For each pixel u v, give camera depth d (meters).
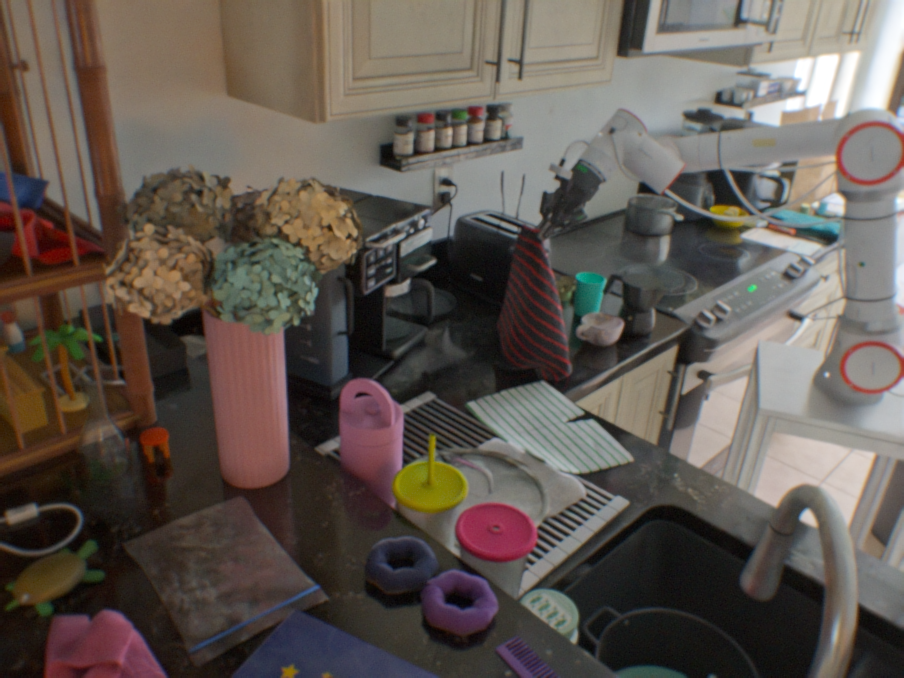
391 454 1.117
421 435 1.468
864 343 1.500
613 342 1.852
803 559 1.227
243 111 1.605
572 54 1.802
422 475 1.083
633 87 2.607
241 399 0.999
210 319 0.956
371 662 0.797
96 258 1.078
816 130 1.535
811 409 1.653
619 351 1.835
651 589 1.410
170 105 1.490
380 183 1.949
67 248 1.041
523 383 1.675
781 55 2.581
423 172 2.043
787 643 1.248
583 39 1.804
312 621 0.841
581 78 1.847
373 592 0.911
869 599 1.157
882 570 1.215
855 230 1.445
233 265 0.842
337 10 1.300
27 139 1.248
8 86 1.197
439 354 1.771
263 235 0.926
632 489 1.363
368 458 1.104
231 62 1.516
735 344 2.125
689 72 2.833
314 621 0.841
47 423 1.139
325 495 1.064
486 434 1.480
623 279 1.893
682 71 2.795
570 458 1.428
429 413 1.547
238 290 0.820
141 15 1.392
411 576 0.905
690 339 2.010
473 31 1.553
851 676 1.107
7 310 1.297
